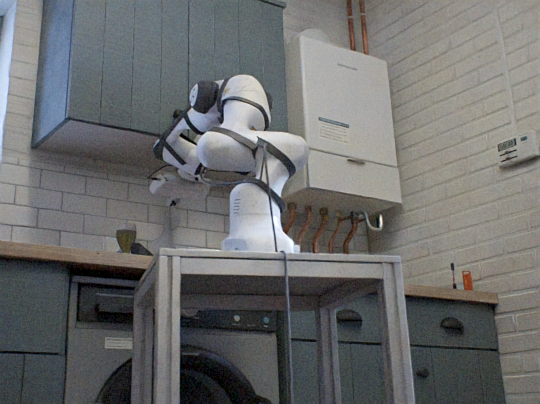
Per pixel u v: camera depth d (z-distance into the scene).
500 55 2.875
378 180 3.021
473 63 2.997
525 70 2.783
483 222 2.812
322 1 3.642
